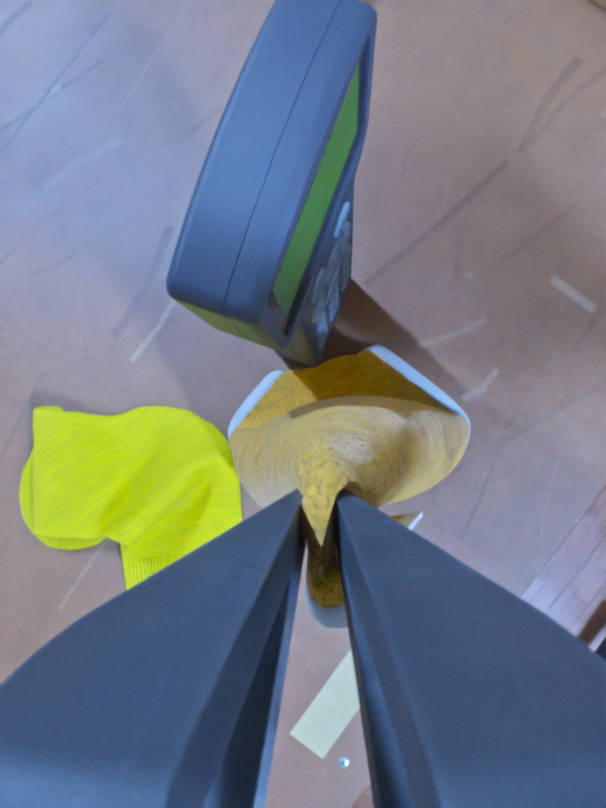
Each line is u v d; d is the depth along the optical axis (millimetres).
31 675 53
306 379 350
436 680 52
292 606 99
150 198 378
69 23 395
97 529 349
